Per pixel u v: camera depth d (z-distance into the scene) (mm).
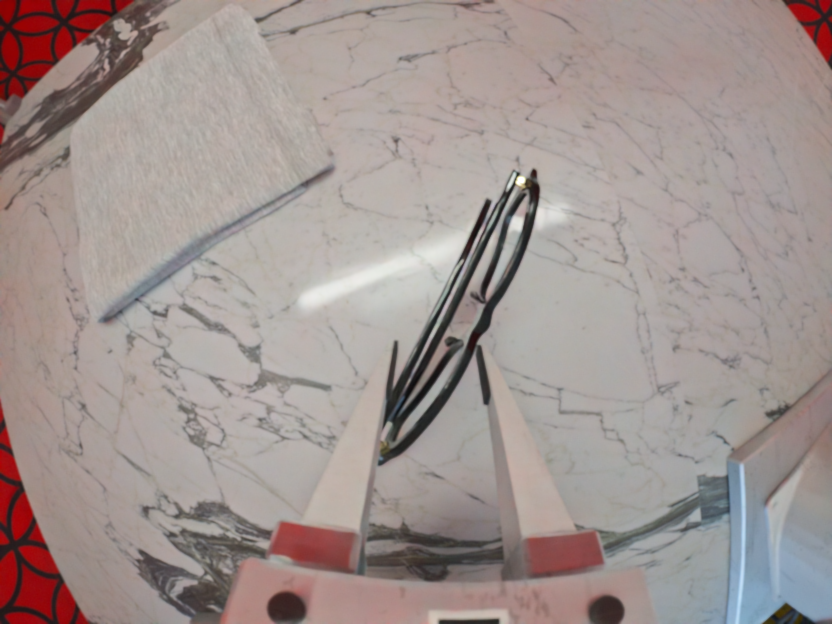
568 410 175
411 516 176
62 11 181
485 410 178
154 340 193
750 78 179
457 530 174
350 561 63
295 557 63
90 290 180
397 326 184
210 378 189
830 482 109
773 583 130
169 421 189
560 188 183
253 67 199
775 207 172
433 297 184
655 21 188
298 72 200
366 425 106
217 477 184
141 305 196
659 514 165
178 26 216
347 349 185
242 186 186
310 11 205
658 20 188
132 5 228
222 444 186
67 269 204
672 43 185
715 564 157
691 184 178
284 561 62
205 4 216
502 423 108
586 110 186
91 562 187
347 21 201
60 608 163
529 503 80
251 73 199
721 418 166
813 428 143
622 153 182
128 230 190
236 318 190
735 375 168
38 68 220
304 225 191
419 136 191
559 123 186
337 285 187
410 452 179
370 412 111
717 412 167
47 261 207
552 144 185
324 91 197
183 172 191
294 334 187
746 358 168
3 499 167
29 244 212
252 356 188
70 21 199
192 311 193
